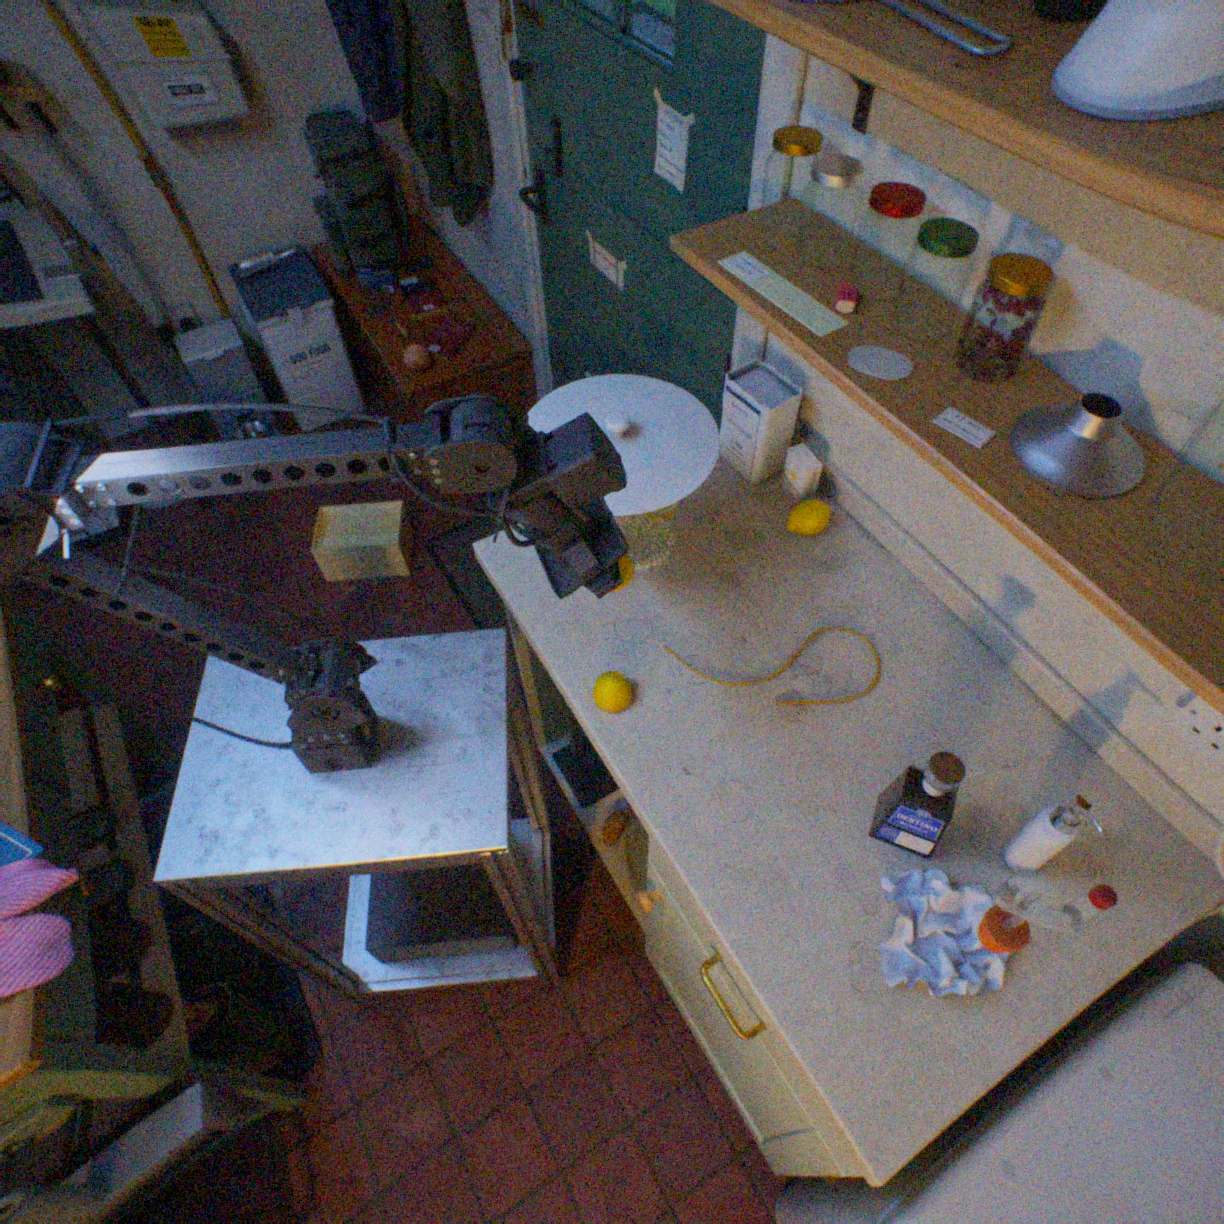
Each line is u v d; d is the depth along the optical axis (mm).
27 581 2411
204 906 1061
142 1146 1078
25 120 2198
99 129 2249
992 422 824
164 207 2416
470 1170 1512
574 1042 1645
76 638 2279
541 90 1650
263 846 994
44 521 640
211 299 2671
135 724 1650
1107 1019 936
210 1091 1127
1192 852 969
